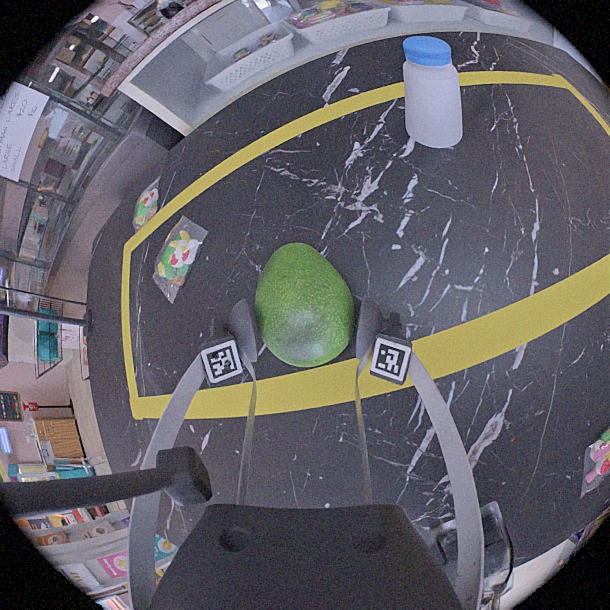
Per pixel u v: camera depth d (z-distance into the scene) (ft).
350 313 0.504
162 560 1.398
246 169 0.904
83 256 2.261
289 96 0.905
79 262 2.325
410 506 0.485
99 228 1.977
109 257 1.413
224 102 1.421
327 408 0.636
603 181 0.291
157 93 1.154
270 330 0.481
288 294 0.473
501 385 0.460
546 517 0.243
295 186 0.788
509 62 0.446
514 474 0.377
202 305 0.877
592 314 0.342
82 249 2.132
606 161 0.256
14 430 3.950
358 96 0.750
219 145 1.030
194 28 2.551
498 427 0.440
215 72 1.428
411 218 0.618
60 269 2.228
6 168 0.528
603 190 0.298
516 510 0.326
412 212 0.619
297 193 0.779
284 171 0.820
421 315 0.577
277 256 0.574
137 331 1.069
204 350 0.356
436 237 0.585
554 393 0.378
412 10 0.714
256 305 0.528
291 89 0.913
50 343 1.953
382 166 0.672
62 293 2.795
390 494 0.518
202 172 1.037
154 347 0.983
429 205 0.601
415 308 0.586
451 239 0.567
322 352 0.472
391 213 0.643
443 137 0.551
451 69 0.336
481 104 0.538
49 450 5.237
